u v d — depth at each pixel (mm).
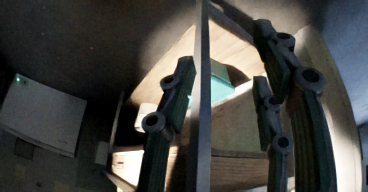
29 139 1265
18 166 1345
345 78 1141
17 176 1256
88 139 2373
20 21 708
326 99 573
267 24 92
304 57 746
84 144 2295
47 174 1666
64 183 1794
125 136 2813
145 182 63
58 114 1651
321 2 582
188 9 788
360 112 2023
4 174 1075
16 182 1194
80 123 1810
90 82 1566
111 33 950
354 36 684
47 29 849
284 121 710
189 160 329
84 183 2011
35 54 1101
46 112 1546
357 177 313
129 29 924
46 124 1497
